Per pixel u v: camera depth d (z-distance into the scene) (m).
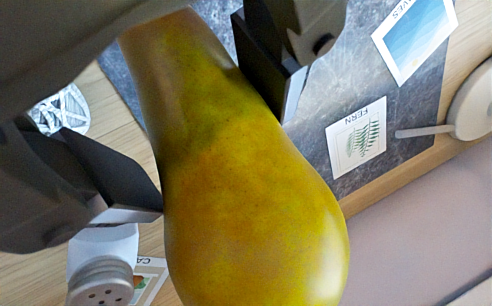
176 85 0.072
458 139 0.448
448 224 0.395
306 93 0.286
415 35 0.302
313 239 0.072
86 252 0.201
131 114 0.231
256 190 0.071
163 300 0.363
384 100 0.333
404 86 0.336
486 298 0.314
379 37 0.285
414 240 0.392
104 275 0.187
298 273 0.069
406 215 0.422
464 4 0.313
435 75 0.348
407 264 0.372
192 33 0.077
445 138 0.432
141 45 0.076
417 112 0.370
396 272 0.369
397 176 0.434
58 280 0.285
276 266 0.068
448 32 0.318
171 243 0.077
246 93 0.079
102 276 0.186
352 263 0.394
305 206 0.073
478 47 0.357
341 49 0.276
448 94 0.381
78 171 0.059
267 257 0.068
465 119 0.395
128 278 0.197
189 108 0.072
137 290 0.334
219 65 0.078
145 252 0.311
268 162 0.074
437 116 0.397
